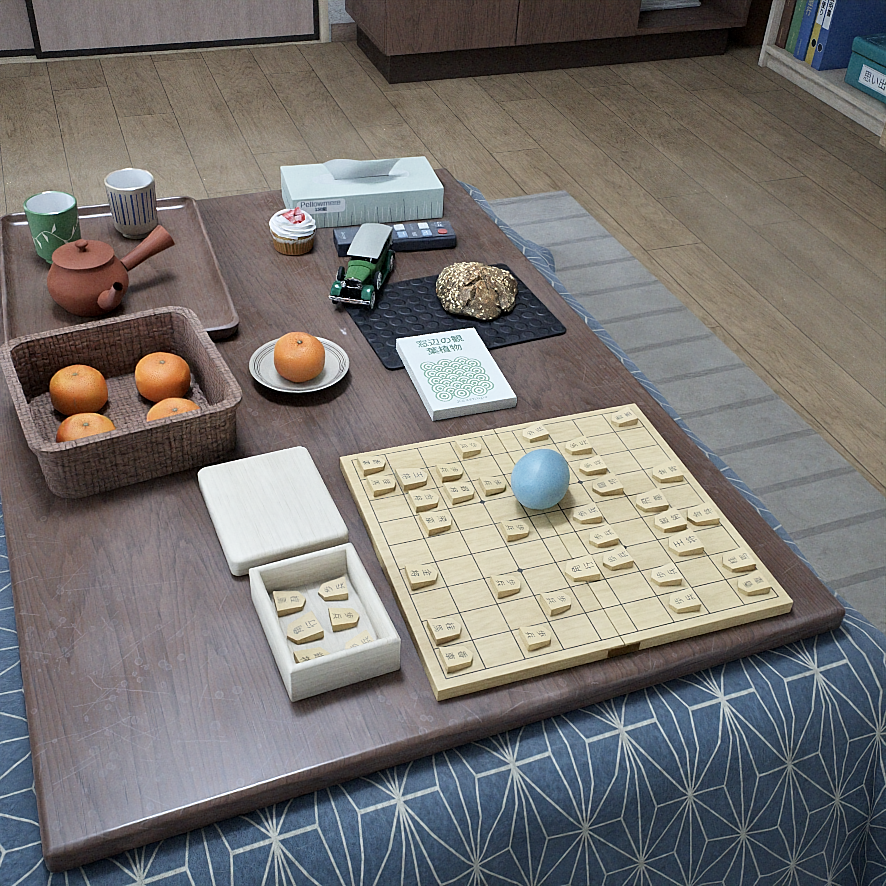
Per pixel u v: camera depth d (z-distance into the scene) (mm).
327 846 869
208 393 1249
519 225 2515
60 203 1478
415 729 916
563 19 3190
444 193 1720
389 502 1117
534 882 949
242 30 3356
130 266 1406
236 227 1601
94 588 1026
